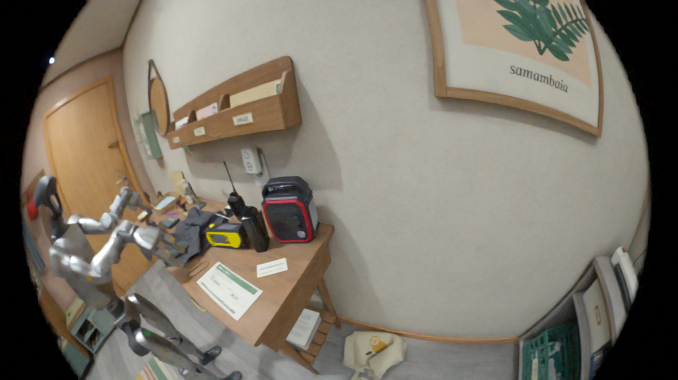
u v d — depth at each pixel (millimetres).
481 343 672
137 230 344
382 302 754
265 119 413
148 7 351
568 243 277
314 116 448
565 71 122
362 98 382
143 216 817
